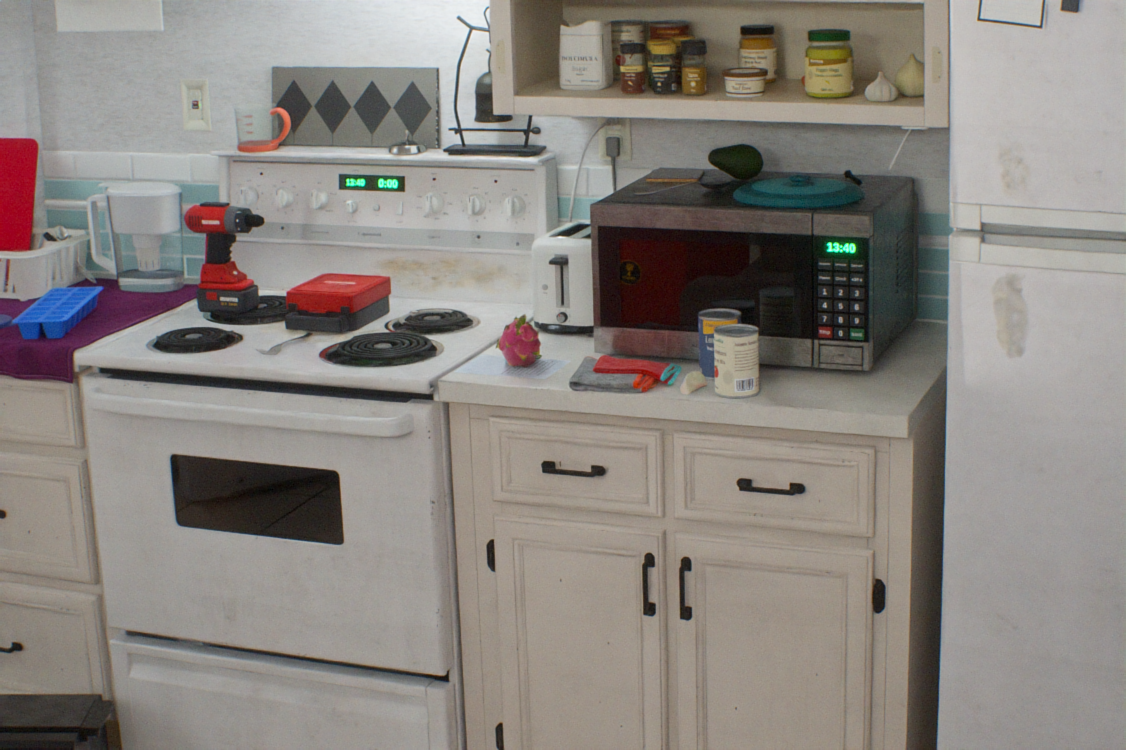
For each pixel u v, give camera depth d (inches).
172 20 171.55
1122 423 120.45
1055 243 121.08
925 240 151.82
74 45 175.89
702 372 140.19
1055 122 117.51
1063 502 123.28
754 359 134.99
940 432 141.07
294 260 170.17
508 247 161.81
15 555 162.12
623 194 145.94
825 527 135.24
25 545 161.76
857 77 150.82
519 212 160.51
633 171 159.23
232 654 155.50
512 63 147.07
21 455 159.34
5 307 168.03
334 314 156.62
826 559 135.82
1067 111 117.02
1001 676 128.08
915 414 132.28
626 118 158.53
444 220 163.56
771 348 140.86
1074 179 117.89
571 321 152.73
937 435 140.09
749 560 137.94
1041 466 123.33
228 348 153.05
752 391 135.40
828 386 137.31
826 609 137.11
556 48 157.38
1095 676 125.26
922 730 143.43
